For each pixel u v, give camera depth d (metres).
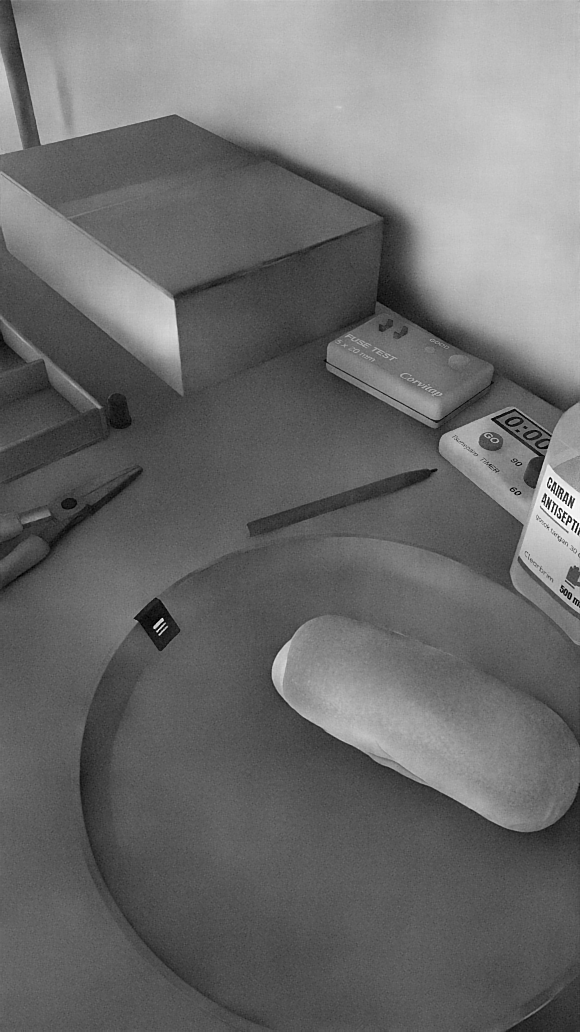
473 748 0.332
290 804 0.360
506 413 0.555
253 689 0.403
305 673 0.367
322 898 0.331
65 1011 0.310
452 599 0.440
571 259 0.550
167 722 0.389
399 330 0.618
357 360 0.590
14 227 0.718
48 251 0.679
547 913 0.326
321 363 0.634
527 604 0.416
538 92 0.518
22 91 1.051
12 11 0.998
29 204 0.666
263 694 0.401
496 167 0.567
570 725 0.386
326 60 0.654
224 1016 0.281
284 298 0.607
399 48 0.591
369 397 0.602
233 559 0.438
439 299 0.666
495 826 0.355
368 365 0.585
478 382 0.578
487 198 0.584
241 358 0.613
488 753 0.330
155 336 0.588
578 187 0.524
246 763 0.374
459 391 0.565
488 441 0.527
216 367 0.601
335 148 0.688
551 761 0.331
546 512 0.412
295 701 0.371
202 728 0.387
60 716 0.401
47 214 0.646
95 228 0.608
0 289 0.709
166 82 0.850
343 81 0.648
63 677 0.418
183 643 0.419
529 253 0.576
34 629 0.440
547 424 0.581
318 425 0.576
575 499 0.389
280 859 0.342
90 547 0.485
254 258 0.578
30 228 0.688
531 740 0.333
